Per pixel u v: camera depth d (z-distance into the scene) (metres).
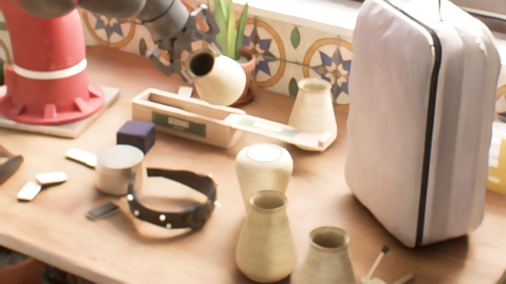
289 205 1.659
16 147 1.809
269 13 2.053
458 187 1.515
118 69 2.166
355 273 1.483
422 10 1.527
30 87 1.879
